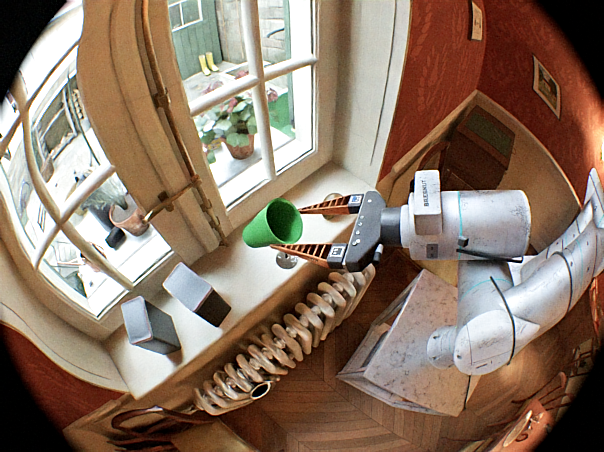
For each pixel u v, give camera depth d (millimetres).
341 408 1263
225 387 748
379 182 968
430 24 493
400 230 347
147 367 603
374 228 369
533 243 1774
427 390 610
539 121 1113
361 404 1270
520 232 240
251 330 958
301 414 1248
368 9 474
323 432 1167
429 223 290
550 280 168
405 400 1251
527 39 425
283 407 1276
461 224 285
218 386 758
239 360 815
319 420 1220
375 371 668
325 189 973
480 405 1075
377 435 1120
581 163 644
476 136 1241
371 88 680
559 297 143
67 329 410
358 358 1318
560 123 813
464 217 284
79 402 243
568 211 1147
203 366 838
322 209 468
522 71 942
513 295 209
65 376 210
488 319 211
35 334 121
